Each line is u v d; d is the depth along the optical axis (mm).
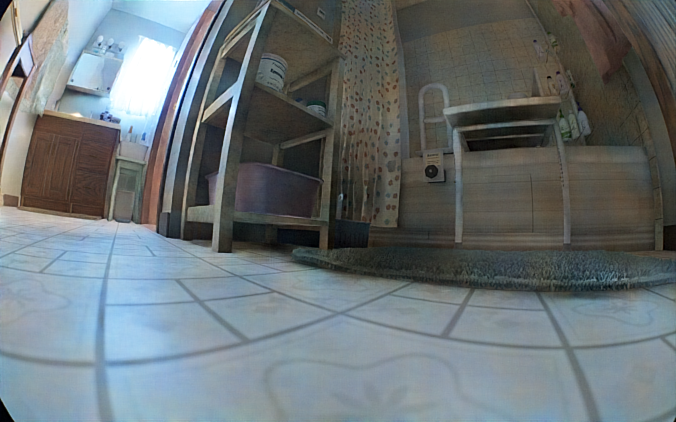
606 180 471
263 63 551
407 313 165
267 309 158
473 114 664
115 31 1275
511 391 57
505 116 630
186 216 620
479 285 249
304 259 414
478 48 1433
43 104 581
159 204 726
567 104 1023
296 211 615
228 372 73
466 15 1486
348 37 1227
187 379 60
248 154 868
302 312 160
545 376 58
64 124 865
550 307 137
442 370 83
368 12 1179
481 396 59
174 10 1609
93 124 1102
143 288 144
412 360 95
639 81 260
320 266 391
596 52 403
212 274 245
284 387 70
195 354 79
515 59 1249
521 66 1225
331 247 719
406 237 949
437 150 839
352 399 66
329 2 1261
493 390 61
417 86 1761
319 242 724
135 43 1551
